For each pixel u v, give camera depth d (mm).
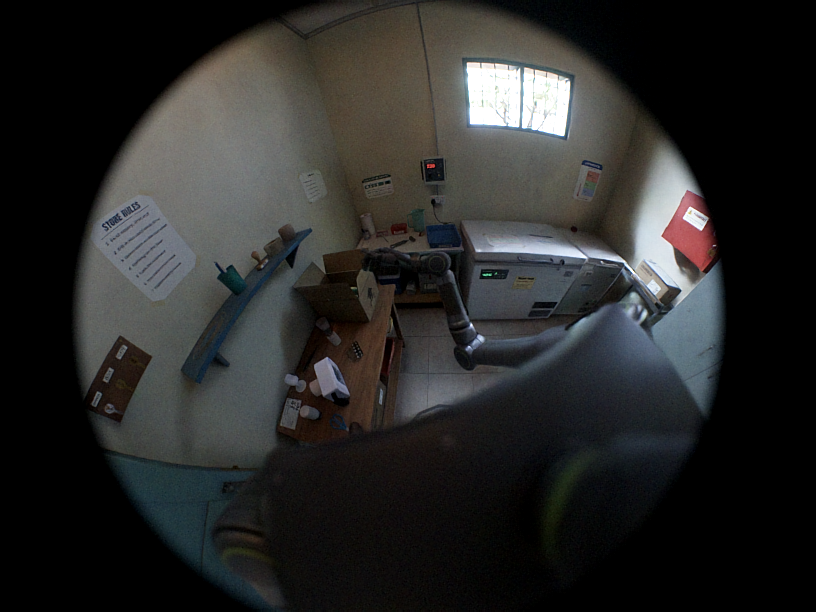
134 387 137
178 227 258
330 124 912
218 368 425
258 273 526
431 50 403
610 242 1024
